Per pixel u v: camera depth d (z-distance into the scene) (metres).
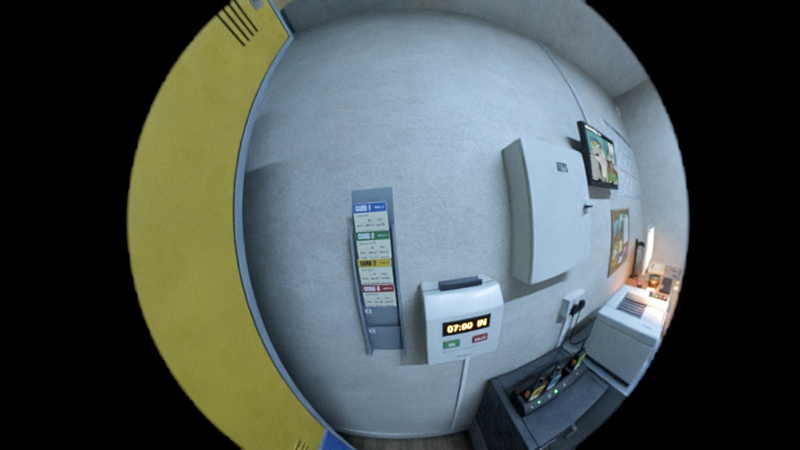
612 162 0.364
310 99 0.422
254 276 0.416
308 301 0.422
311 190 0.423
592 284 0.450
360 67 0.426
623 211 0.450
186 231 0.057
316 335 0.422
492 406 0.321
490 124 0.435
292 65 0.418
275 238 0.420
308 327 0.421
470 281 0.349
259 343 0.121
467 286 0.349
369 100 0.427
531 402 0.202
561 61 0.456
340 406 0.421
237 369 0.064
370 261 0.386
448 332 0.304
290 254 0.421
